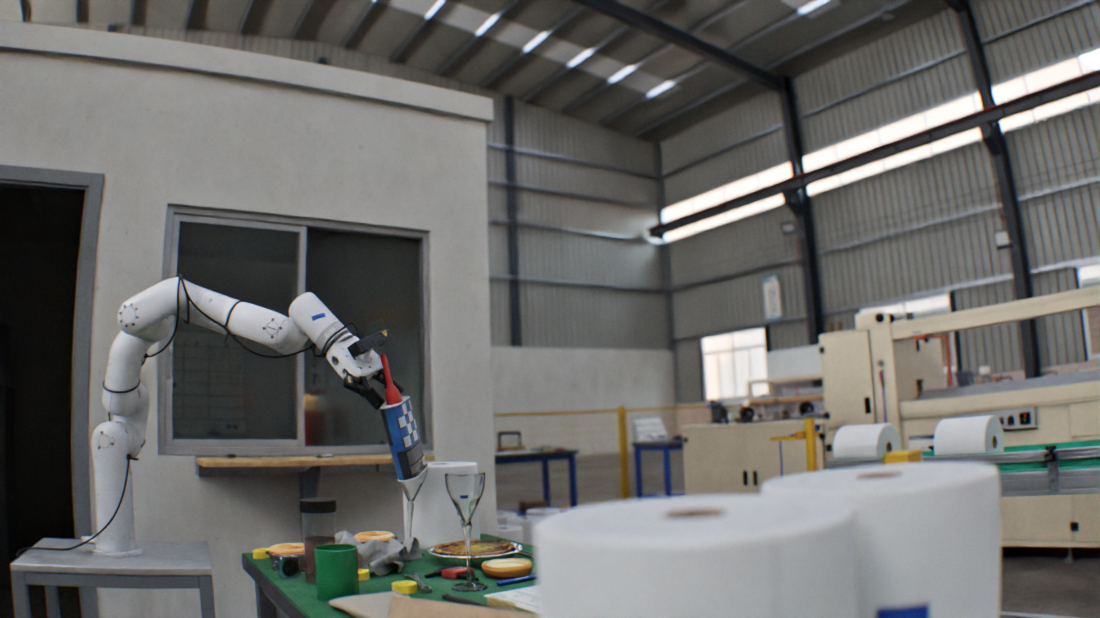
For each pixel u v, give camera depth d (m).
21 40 2.393
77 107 2.535
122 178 2.610
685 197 24.200
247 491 2.678
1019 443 3.814
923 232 16.650
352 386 1.475
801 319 19.797
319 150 3.104
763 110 21.418
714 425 6.054
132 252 2.592
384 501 2.980
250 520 2.660
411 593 1.282
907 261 17.023
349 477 2.919
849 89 18.734
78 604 3.491
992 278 14.821
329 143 3.136
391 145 3.302
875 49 17.973
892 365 4.626
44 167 2.430
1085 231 13.003
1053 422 3.635
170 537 2.473
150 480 2.477
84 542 1.402
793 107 20.196
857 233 18.364
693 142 24.010
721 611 0.386
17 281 5.113
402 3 17.523
